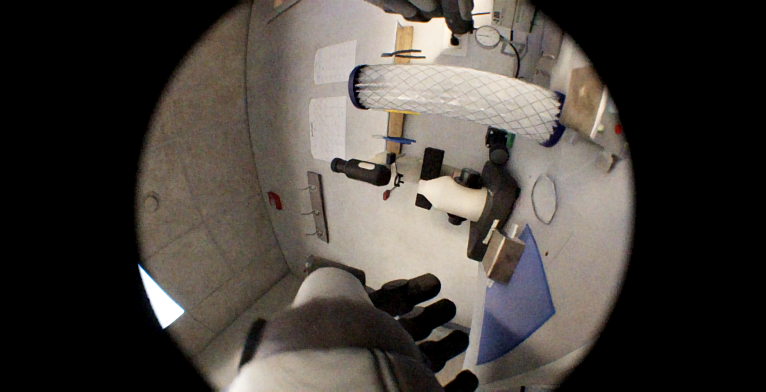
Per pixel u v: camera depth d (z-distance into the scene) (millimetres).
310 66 544
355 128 593
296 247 1345
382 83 163
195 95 511
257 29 541
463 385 80
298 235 1211
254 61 667
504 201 203
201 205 781
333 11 383
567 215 85
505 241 148
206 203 816
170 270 562
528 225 149
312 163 783
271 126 825
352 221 825
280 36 518
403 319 130
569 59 67
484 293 206
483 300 197
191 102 508
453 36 279
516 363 70
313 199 870
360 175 381
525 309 97
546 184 127
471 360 134
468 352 154
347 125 602
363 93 189
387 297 117
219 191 896
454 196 294
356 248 910
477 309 203
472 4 95
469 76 125
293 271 1753
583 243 61
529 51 166
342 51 463
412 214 645
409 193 611
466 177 283
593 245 51
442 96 154
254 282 1341
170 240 575
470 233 327
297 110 681
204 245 836
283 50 554
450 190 297
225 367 682
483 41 212
